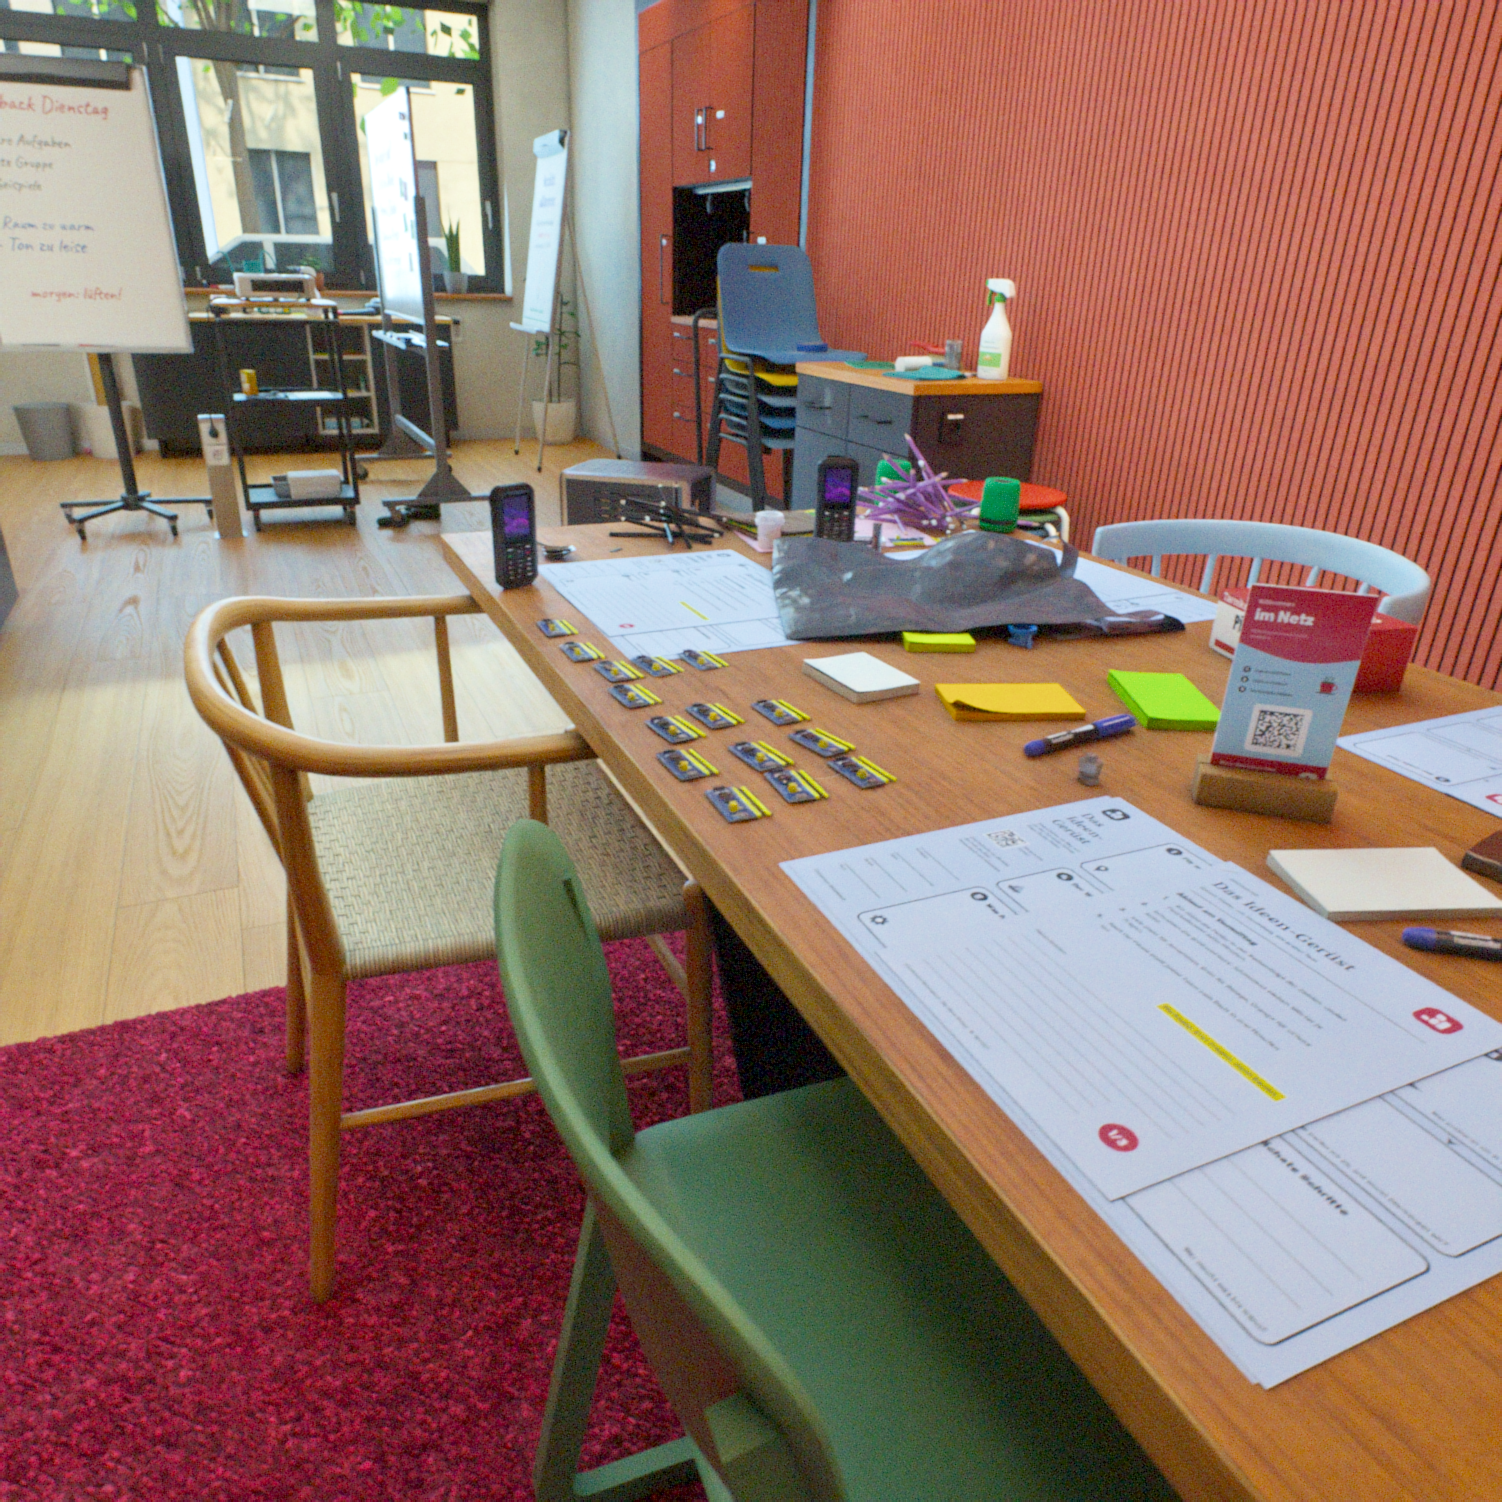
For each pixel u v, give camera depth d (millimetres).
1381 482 2250
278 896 2069
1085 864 766
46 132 4101
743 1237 799
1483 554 2086
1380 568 1756
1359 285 2235
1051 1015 606
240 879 2121
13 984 1798
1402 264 2149
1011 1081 555
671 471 3701
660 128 5369
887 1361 715
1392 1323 433
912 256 3621
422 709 2950
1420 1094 557
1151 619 1328
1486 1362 419
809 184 4155
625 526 1721
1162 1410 408
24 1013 1731
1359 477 2295
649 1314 501
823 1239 802
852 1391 694
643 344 6027
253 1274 1280
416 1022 1720
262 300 4629
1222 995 627
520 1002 537
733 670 1117
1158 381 2747
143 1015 1735
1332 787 831
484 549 1556
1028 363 3186
